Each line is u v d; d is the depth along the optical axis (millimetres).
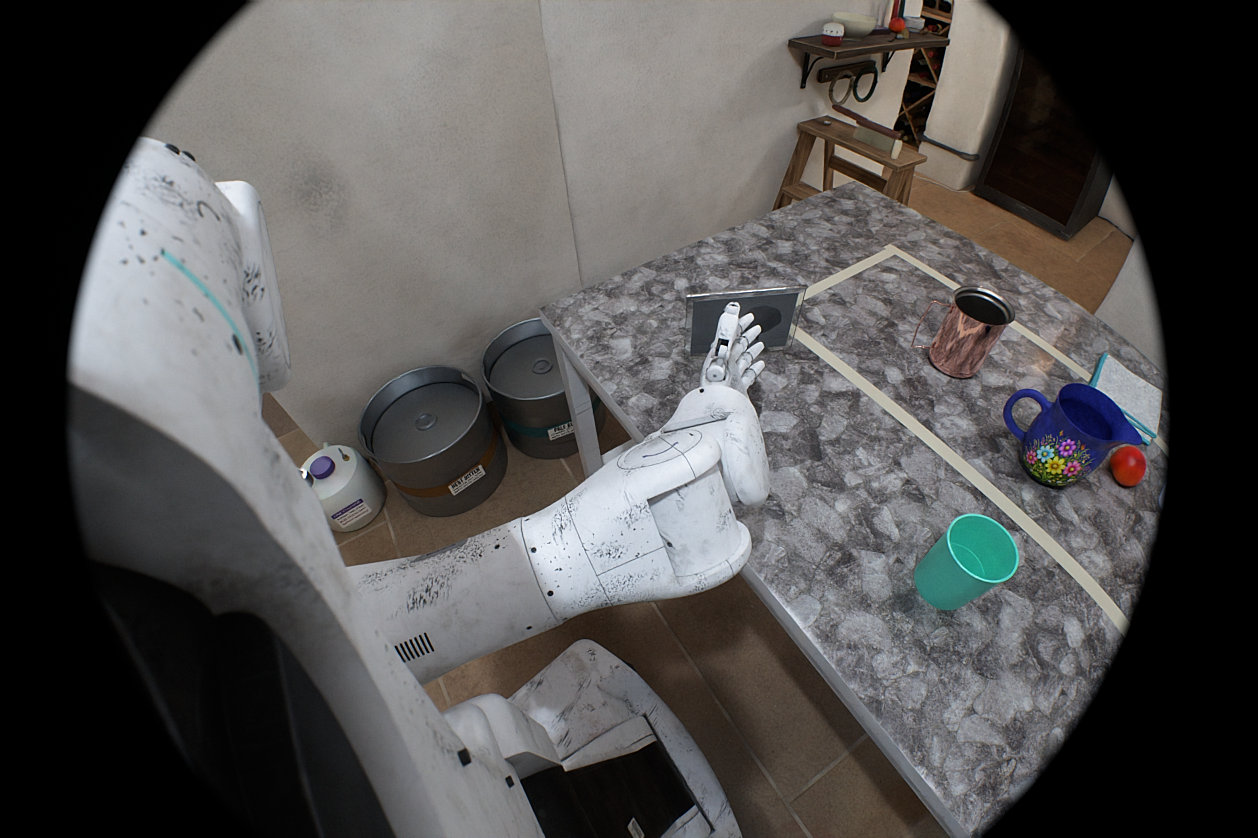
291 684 82
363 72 940
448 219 1264
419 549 1418
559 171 1338
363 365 1409
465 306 1466
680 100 1380
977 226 2318
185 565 77
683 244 1773
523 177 1296
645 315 859
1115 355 717
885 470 622
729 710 1091
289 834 62
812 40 1378
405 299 1348
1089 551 517
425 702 148
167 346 71
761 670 1141
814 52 1344
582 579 310
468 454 1340
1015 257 2133
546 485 1527
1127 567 493
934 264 900
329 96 936
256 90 850
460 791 134
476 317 1512
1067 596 489
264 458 95
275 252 1080
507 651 1217
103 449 56
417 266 1304
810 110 1646
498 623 300
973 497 584
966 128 2347
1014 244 2204
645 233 1650
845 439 658
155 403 62
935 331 781
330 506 1342
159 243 84
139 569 71
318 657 101
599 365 787
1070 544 527
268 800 66
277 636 86
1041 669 445
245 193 172
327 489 1344
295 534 97
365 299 1284
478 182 1241
